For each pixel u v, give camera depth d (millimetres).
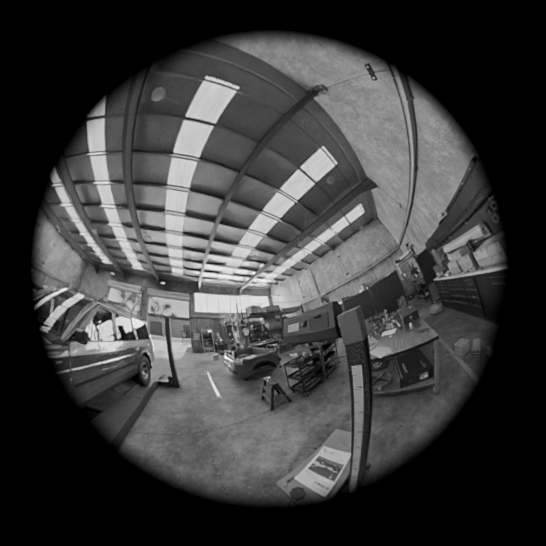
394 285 2393
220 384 2050
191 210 3742
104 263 2751
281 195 4204
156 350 4321
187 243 5338
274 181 3536
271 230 6013
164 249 5044
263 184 3433
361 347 154
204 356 5630
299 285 11069
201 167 2339
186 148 1513
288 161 2666
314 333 265
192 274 8370
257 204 4416
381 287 2839
